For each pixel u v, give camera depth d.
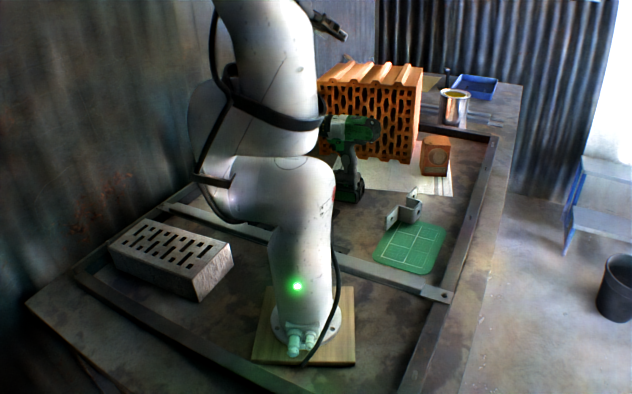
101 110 0.880
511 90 1.808
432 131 1.352
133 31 0.896
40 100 0.735
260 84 0.375
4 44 0.618
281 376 0.588
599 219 1.805
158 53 0.980
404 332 0.650
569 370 1.351
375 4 2.237
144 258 0.740
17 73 0.661
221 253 0.759
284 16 0.337
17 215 0.746
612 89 1.829
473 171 1.117
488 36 2.025
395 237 0.867
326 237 0.531
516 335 1.522
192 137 0.433
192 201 1.038
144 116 0.998
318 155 1.241
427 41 2.202
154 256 0.745
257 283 0.766
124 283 0.774
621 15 1.611
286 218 0.485
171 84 1.066
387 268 0.717
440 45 2.175
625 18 1.608
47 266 0.843
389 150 1.173
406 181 1.078
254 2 0.322
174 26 1.000
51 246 0.832
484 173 1.044
